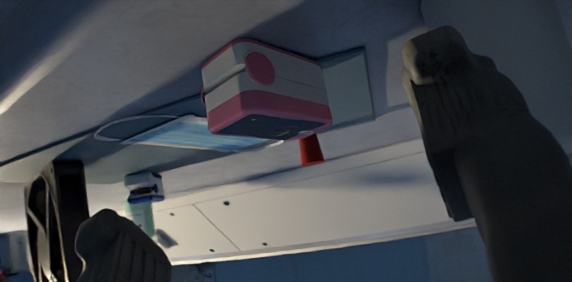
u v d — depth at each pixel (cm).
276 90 14.0
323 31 14.3
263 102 13.2
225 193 76.5
